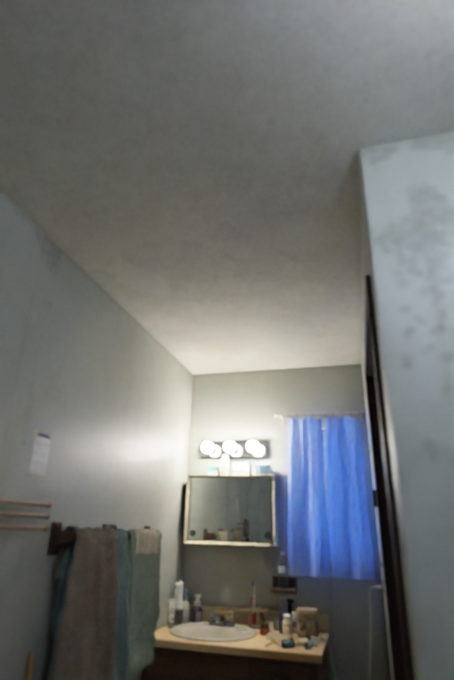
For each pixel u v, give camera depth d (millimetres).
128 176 1573
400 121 1335
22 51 1168
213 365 3350
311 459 2941
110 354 2340
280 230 1831
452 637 919
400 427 1094
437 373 1118
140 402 2629
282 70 1197
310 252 1969
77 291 2094
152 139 1421
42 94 1283
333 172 1530
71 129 1394
